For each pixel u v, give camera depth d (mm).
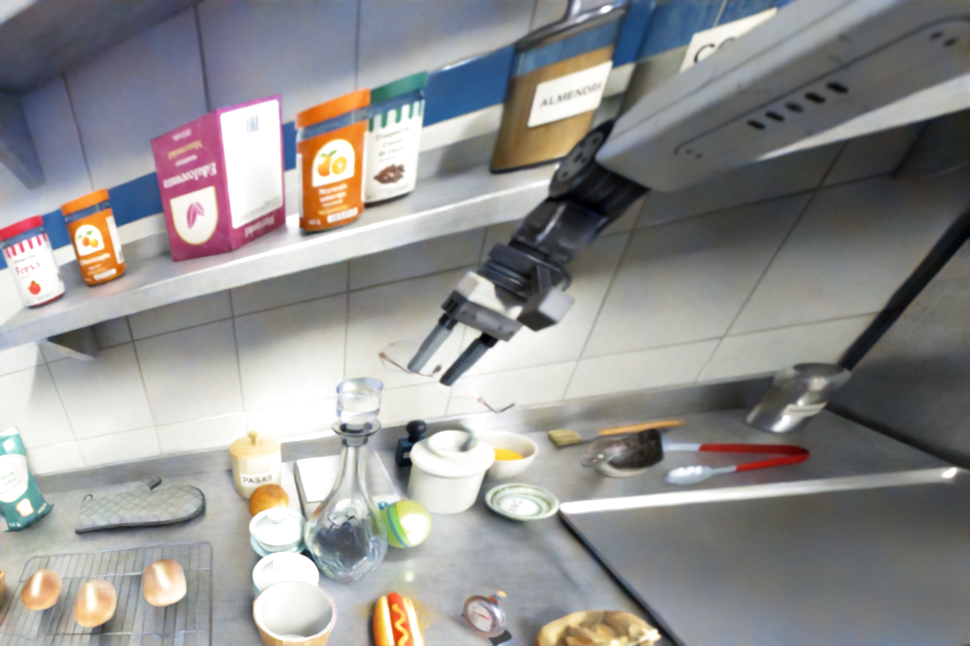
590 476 649
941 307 475
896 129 427
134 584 806
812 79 186
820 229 498
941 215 461
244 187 500
